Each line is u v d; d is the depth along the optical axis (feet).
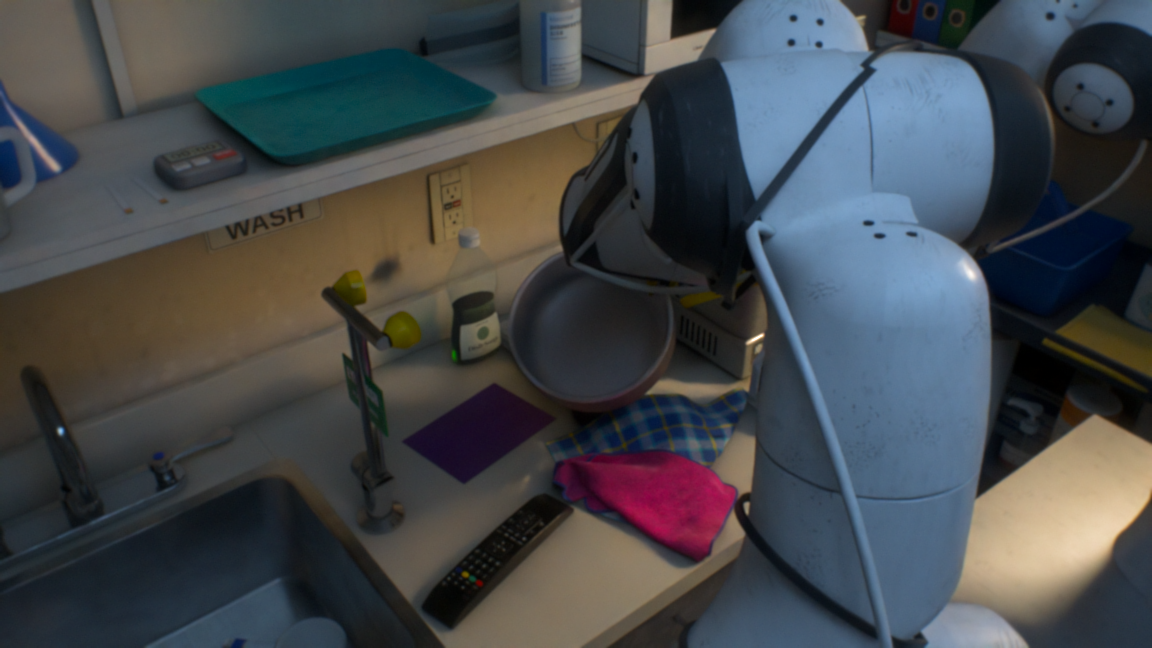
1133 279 5.857
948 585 1.501
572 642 3.302
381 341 3.084
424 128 3.259
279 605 4.159
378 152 3.056
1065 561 3.565
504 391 4.499
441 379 4.583
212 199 2.764
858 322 1.317
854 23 1.777
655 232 1.560
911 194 1.476
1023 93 1.493
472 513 3.826
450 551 3.654
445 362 4.701
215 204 2.777
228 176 2.969
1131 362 5.043
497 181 4.716
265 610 4.135
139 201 2.834
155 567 3.841
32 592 3.537
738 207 1.428
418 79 3.716
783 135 1.442
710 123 1.445
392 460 4.091
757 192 1.441
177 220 2.724
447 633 3.331
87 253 2.600
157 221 2.687
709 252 1.500
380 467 3.578
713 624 1.684
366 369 3.321
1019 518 3.753
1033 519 3.749
